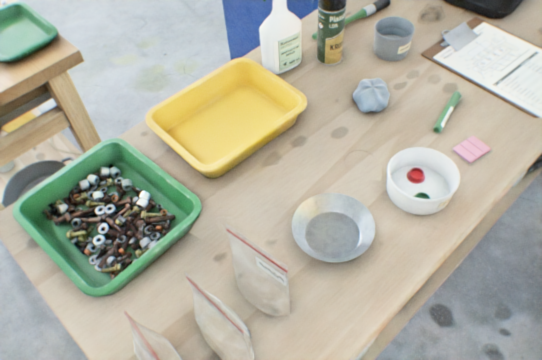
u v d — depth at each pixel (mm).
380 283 839
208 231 926
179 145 987
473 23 1271
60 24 2898
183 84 2491
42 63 1283
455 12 1311
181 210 955
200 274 871
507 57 1178
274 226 924
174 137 1081
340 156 1022
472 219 907
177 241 917
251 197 970
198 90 1107
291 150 1040
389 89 1140
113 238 910
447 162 938
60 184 972
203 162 1031
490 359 1562
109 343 802
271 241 904
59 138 2050
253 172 1009
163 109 1068
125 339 805
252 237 912
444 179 963
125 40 2758
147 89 2484
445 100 1106
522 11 1296
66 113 1418
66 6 3017
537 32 1237
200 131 1088
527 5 1311
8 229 958
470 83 1135
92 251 904
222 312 660
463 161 993
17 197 1850
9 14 1422
